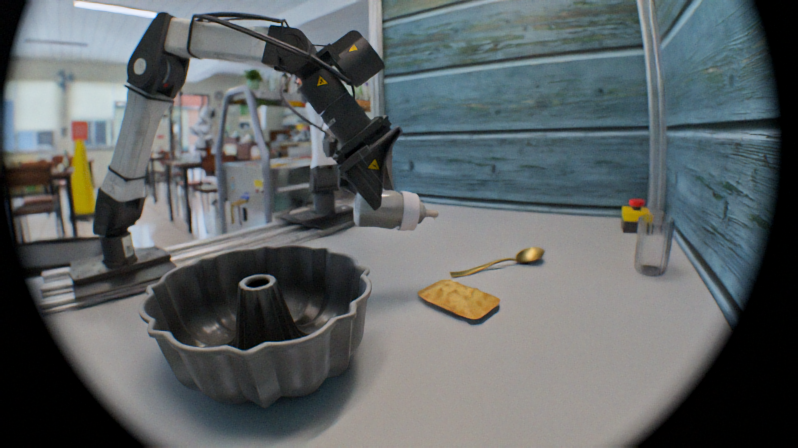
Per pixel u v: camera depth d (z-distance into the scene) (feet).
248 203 5.321
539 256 1.855
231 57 1.403
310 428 0.703
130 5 10.645
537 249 1.918
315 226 2.606
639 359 0.820
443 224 2.868
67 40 12.438
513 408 0.747
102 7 9.846
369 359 1.046
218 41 1.390
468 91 3.448
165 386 0.769
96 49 14.896
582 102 2.754
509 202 3.218
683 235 1.632
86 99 17.022
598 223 2.490
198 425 0.642
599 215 2.681
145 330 1.062
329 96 1.390
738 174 0.931
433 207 3.577
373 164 1.418
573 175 2.829
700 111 1.399
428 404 0.807
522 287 1.543
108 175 1.391
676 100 1.875
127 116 1.395
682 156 1.764
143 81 1.322
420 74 3.796
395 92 4.019
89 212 9.604
